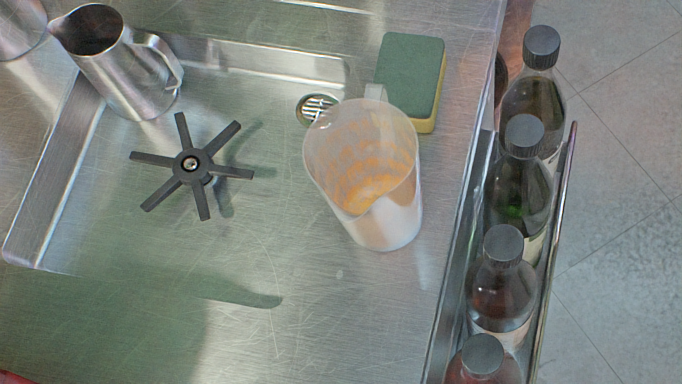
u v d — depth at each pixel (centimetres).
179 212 63.4
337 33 64.6
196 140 65.7
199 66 68.3
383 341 55.3
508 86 143.7
